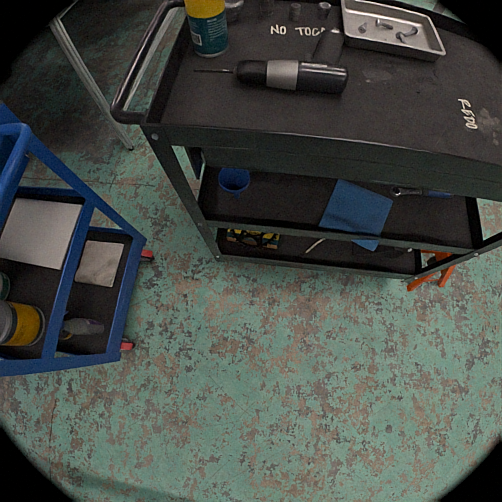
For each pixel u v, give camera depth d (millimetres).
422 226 733
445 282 1163
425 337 1134
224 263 1244
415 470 967
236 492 961
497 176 378
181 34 450
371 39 451
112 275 1014
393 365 1102
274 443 1019
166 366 1112
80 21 1892
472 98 447
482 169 371
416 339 1132
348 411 1051
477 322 1146
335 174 508
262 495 957
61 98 1591
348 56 474
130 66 446
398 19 512
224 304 1188
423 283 1206
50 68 1702
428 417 1032
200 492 960
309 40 489
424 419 1030
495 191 474
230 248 1055
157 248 1270
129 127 1493
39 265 704
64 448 999
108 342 913
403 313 1167
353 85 450
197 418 1050
